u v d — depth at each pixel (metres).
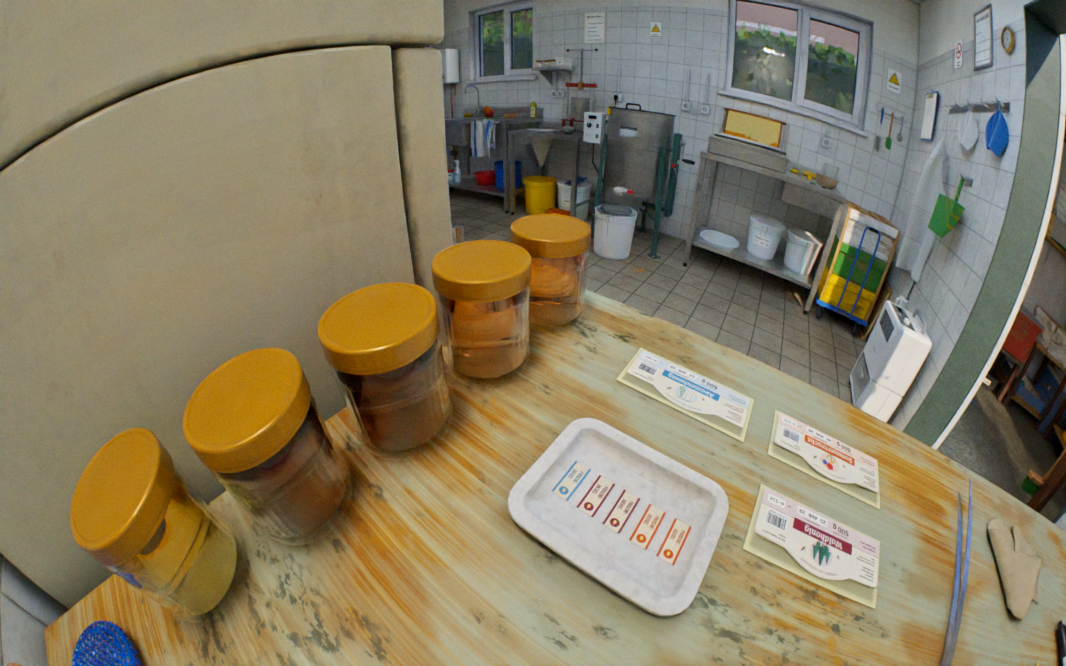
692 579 0.158
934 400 0.830
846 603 0.125
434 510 0.214
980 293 0.564
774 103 1.914
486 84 3.568
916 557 0.124
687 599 0.149
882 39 1.071
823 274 1.950
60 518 0.090
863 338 1.747
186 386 0.188
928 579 0.105
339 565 0.176
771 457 0.233
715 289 2.263
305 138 0.207
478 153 3.225
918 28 0.787
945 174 0.840
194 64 0.122
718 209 2.663
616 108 2.255
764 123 1.851
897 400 1.061
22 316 0.067
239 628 0.127
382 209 0.285
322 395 0.297
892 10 0.875
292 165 0.208
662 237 3.040
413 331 0.203
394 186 0.286
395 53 0.237
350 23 0.190
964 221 0.689
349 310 0.224
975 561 0.085
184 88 0.123
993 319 0.528
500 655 0.142
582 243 0.326
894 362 1.037
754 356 1.670
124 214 0.121
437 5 0.234
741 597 0.153
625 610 0.159
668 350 0.347
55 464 0.092
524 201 3.877
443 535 0.200
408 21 0.223
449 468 0.241
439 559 0.187
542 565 0.185
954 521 0.126
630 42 2.428
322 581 0.166
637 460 0.234
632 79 2.600
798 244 1.992
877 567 0.132
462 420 0.278
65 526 0.093
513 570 0.183
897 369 1.031
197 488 0.207
